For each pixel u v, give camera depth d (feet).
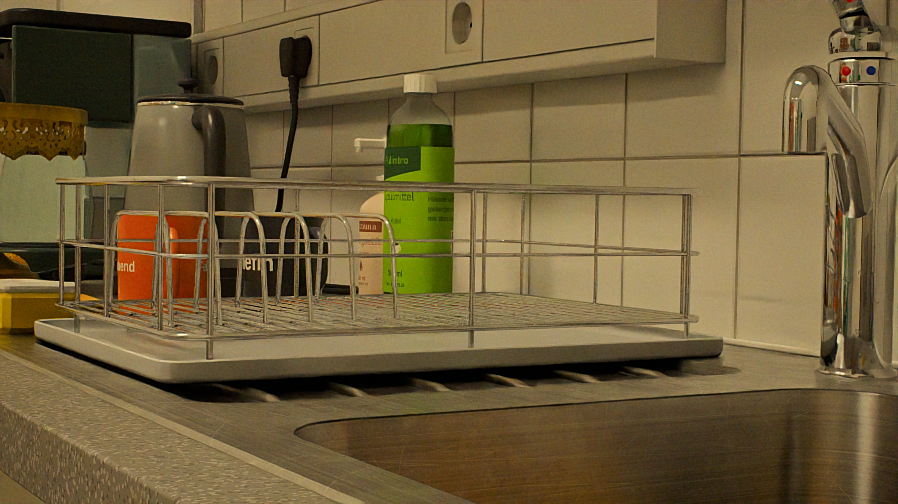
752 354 3.437
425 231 4.260
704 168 3.871
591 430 2.576
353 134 5.696
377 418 2.361
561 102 4.451
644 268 4.096
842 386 2.860
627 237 4.164
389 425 2.371
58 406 2.477
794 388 2.820
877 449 2.765
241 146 5.245
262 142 6.490
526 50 4.203
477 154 4.882
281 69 5.515
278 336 2.828
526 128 4.621
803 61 3.549
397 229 4.327
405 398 2.578
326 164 5.911
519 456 2.497
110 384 2.698
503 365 3.060
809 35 3.531
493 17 4.360
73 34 5.987
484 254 3.063
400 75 4.874
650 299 4.073
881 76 2.941
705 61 3.761
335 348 3.282
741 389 2.785
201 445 2.116
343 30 5.251
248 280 4.488
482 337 3.604
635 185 4.131
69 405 2.491
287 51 5.466
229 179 2.762
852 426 2.799
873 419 2.777
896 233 3.295
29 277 5.025
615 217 4.213
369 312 3.417
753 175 3.705
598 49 3.896
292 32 5.628
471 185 3.036
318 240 3.860
